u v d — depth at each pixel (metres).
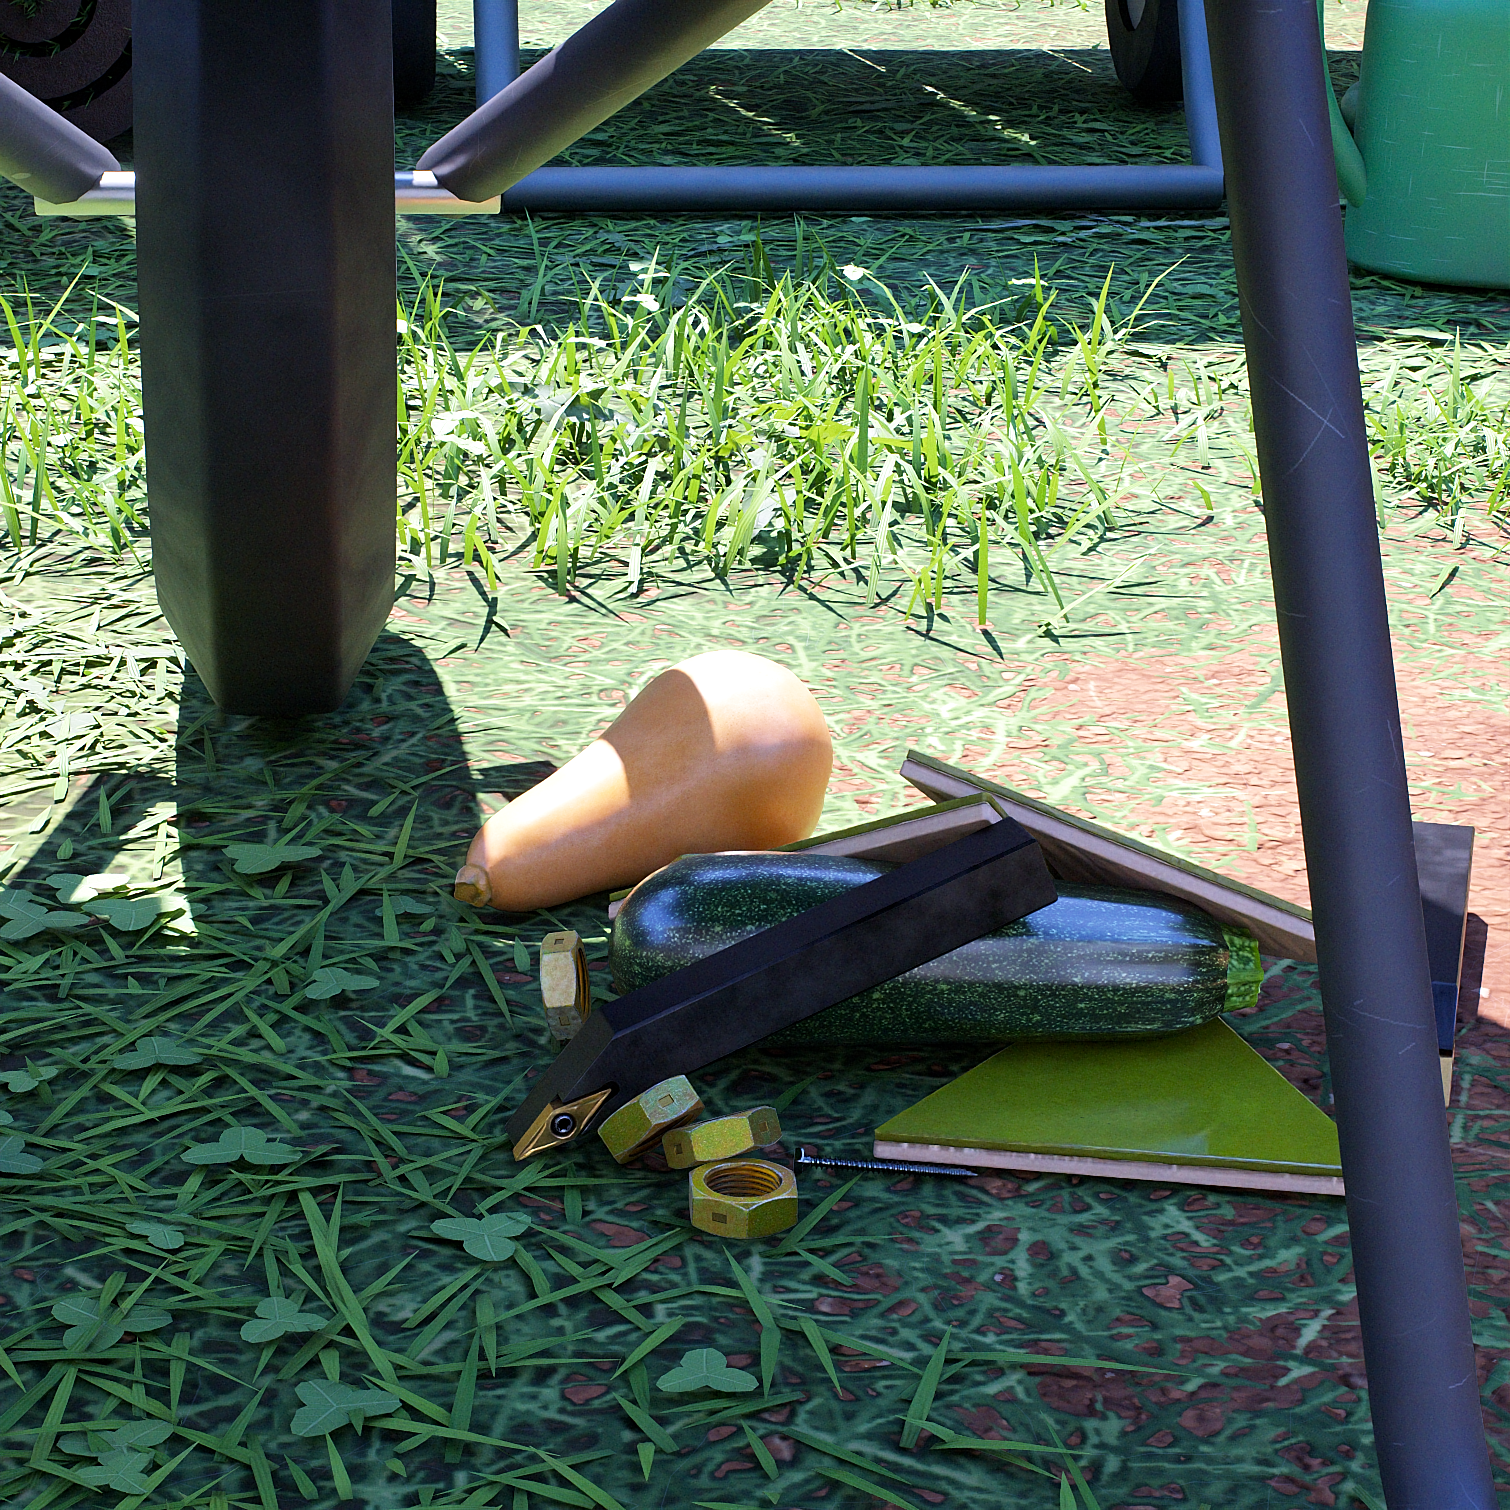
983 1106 0.964
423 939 1.090
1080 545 1.497
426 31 2.333
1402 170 1.946
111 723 1.255
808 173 2.095
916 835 0.988
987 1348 0.866
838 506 1.492
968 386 1.700
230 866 1.139
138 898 1.121
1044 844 1.013
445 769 1.226
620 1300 0.883
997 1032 0.985
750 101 2.477
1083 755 1.258
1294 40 0.728
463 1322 0.874
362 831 1.171
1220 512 1.548
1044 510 1.544
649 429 1.626
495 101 1.186
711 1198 0.907
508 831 1.100
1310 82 0.729
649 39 1.070
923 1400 0.838
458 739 1.262
